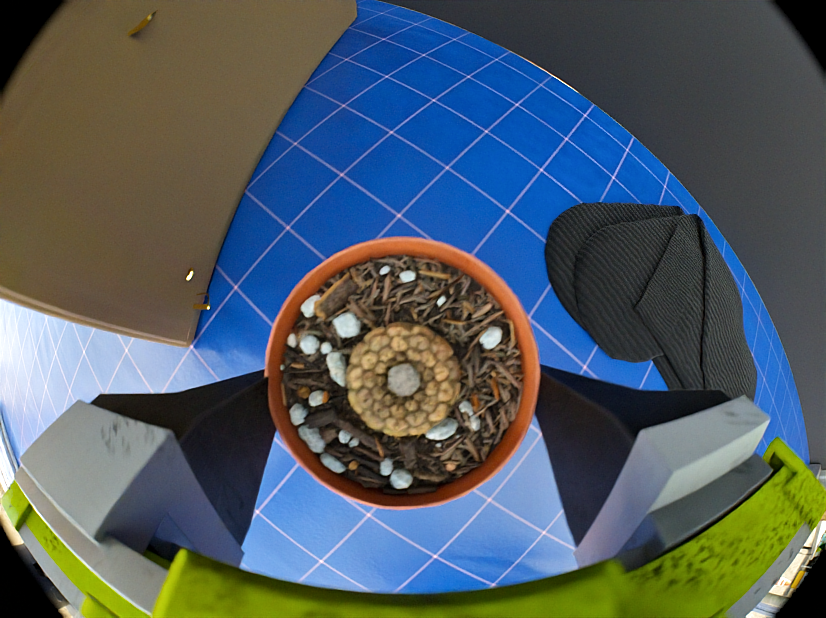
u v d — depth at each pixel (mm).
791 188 94
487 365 95
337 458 86
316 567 129
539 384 89
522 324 95
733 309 156
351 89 190
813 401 140
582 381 76
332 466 85
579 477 60
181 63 73
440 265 102
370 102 188
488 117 191
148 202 91
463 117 189
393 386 82
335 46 202
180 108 88
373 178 175
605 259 163
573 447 65
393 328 85
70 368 134
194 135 104
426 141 183
